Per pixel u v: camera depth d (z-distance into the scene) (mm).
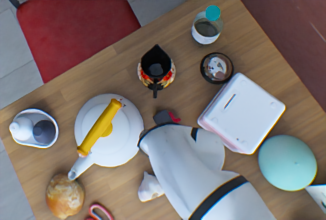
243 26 1060
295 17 1024
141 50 1088
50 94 1096
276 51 1026
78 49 1408
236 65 1033
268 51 1030
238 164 964
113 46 1105
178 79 1048
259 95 830
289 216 913
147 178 954
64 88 1094
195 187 537
